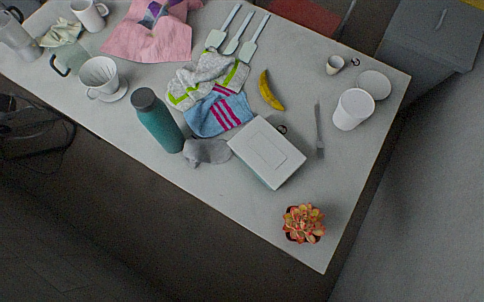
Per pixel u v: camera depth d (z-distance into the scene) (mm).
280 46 915
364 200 1483
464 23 1154
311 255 679
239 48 910
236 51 905
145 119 571
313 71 880
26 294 672
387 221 1162
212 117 794
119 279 1128
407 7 1182
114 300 928
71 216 1434
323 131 803
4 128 1308
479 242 623
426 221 880
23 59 877
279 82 863
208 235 1410
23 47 835
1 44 911
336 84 863
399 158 1427
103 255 1281
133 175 1520
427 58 1148
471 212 702
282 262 1366
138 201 1468
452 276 647
